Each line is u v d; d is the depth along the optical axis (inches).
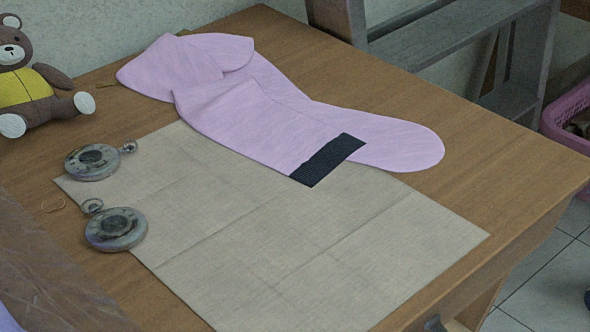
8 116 20.47
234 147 21.80
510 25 40.53
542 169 20.96
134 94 24.57
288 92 24.32
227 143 21.95
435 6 34.26
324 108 23.45
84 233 18.57
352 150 21.43
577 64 70.36
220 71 24.62
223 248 18.54
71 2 23.75
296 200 19.95
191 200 20.04
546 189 20.26
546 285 52.16
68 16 24.05
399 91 24.38
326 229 19.02
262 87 24.40
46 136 22.75
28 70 22.20
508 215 19.45
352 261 18.09
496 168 21.04
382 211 19.52
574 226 56.91
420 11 33.59
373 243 18.57
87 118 23.49
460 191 20.27
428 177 20.78
